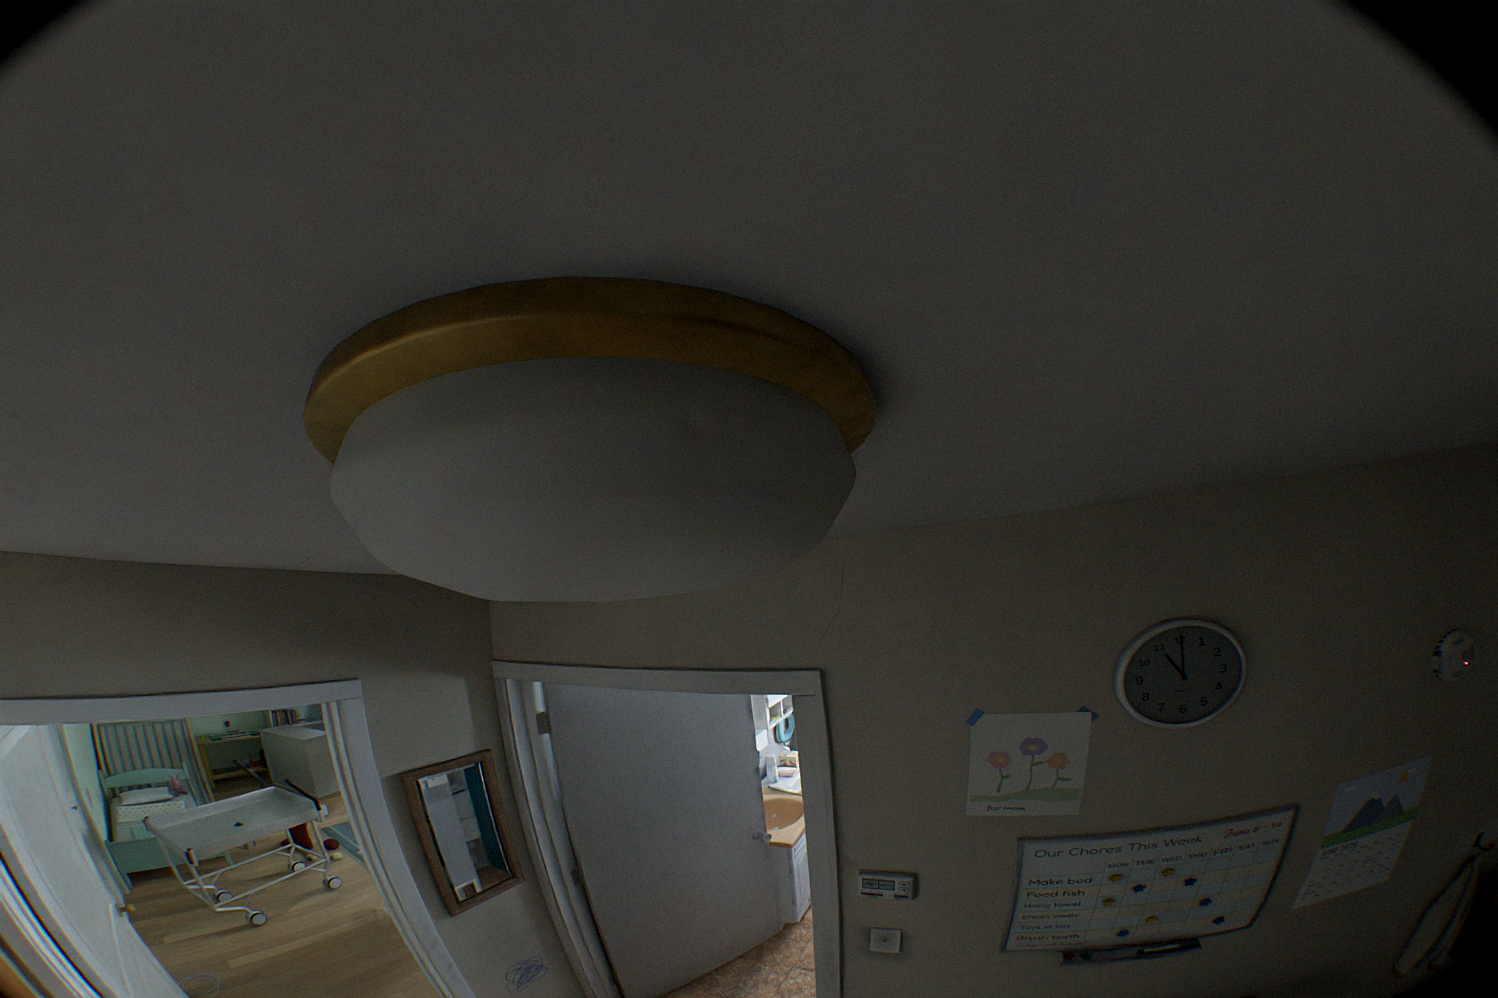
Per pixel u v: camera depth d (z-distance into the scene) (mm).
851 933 713
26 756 366
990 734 721
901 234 107
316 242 82
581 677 1134
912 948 643
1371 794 293
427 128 56
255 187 56
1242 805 452
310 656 853
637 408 131
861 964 673
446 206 82
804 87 56
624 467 135
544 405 126
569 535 142
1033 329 158
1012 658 734
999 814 672
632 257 114
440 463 128
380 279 104
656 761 1511
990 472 423
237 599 741
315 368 144
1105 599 678
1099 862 545
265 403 160
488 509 134
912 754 776
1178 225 82
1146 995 328
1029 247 107
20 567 348
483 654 1286
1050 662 702
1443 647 279
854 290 136
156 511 288
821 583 918
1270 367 166
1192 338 150
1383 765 302
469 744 1142
